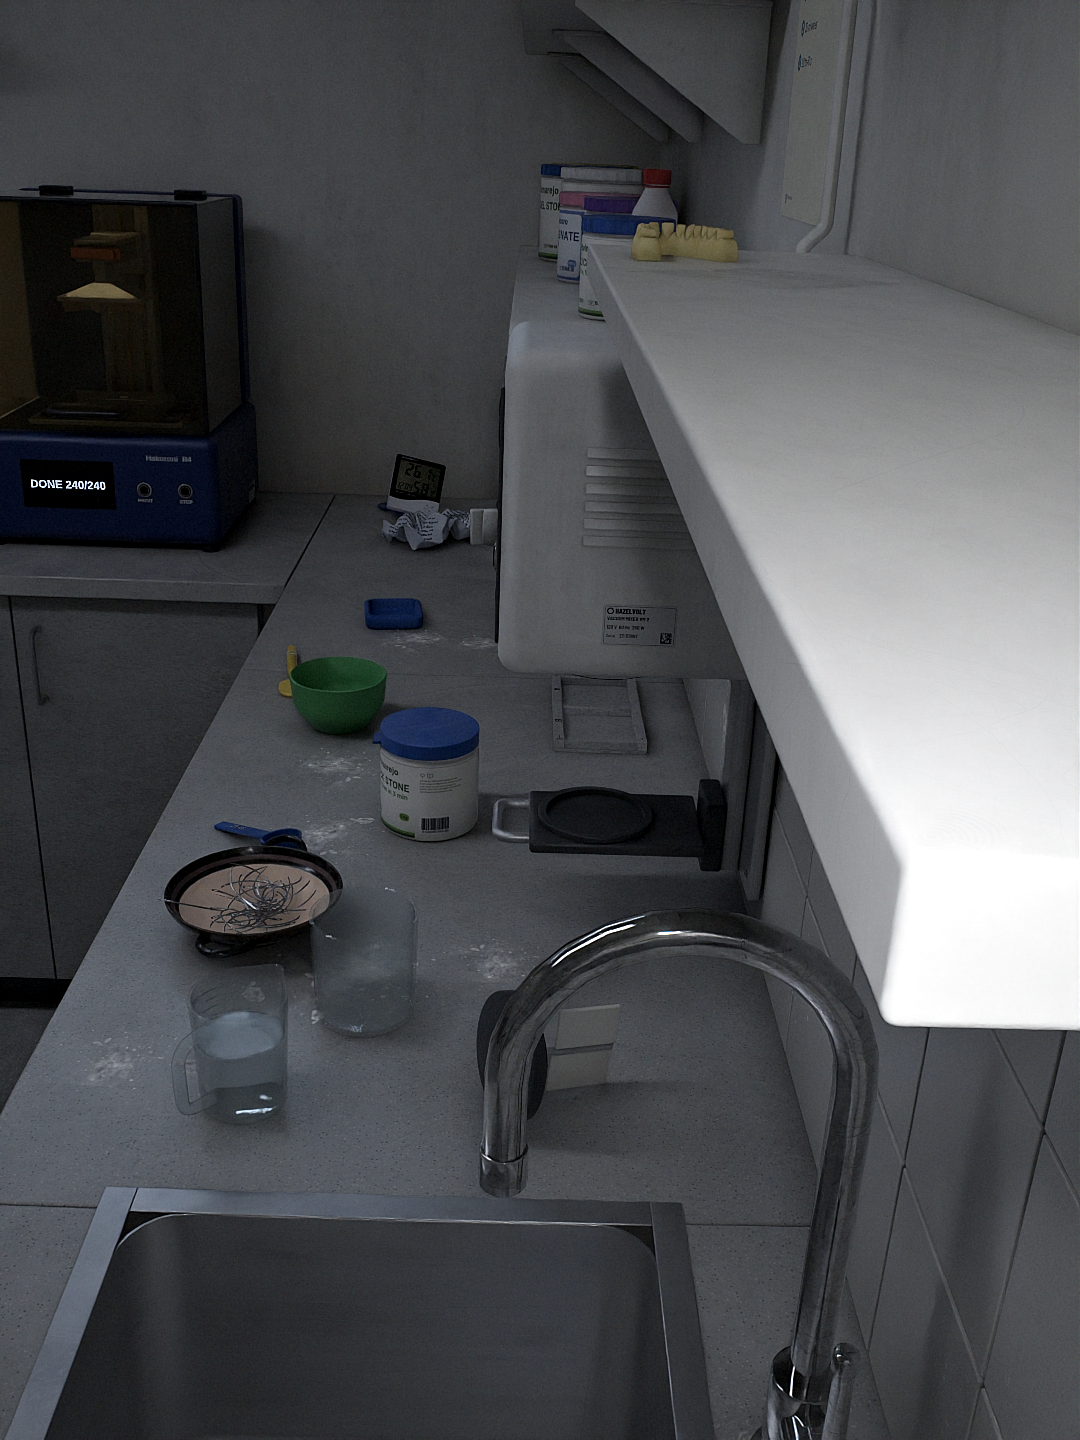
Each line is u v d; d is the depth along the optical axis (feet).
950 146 2.561
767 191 4.535
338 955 4.033
